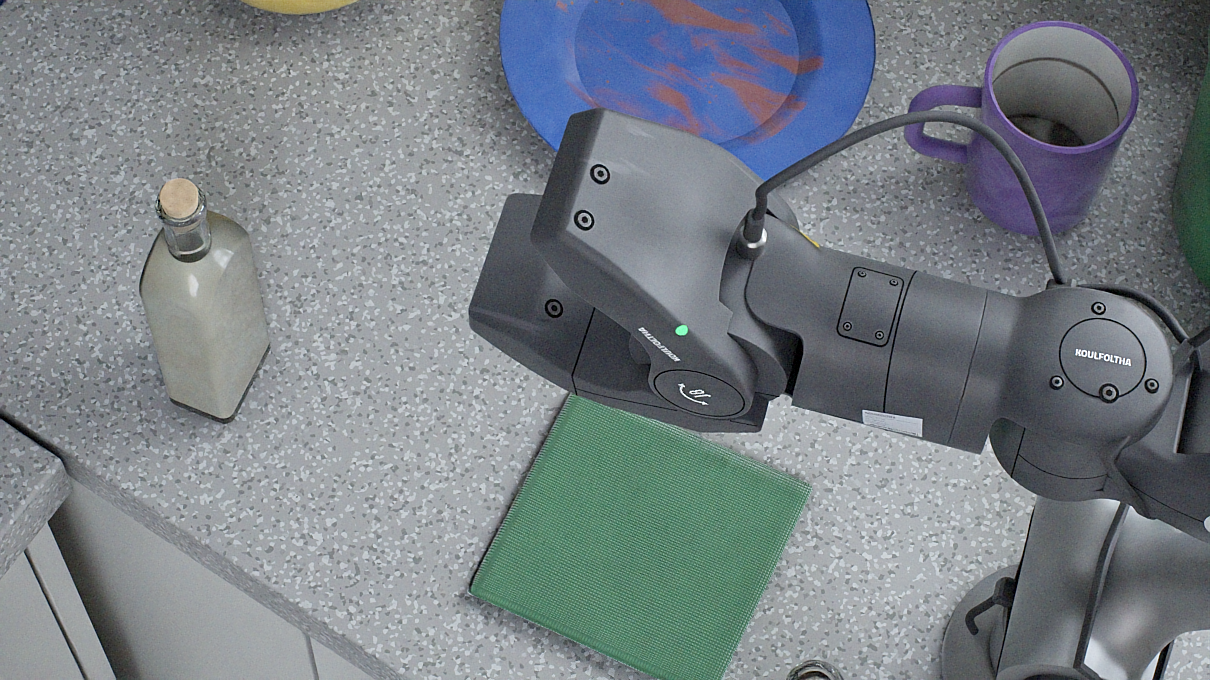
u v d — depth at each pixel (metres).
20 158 1.389
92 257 1.361
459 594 1.276
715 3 1.443
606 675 1.258
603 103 1.409
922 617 1.276
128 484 1.299
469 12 1.442
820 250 1.012
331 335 1.343
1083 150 1.297
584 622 1.262
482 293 1.039
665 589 1.273
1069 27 1.334
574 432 1.310
